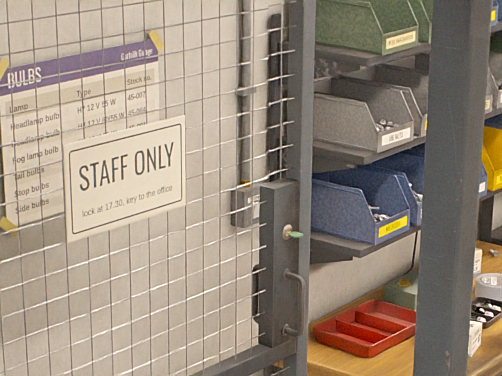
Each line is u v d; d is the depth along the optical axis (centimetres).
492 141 375.7
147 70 278.7
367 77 342.3
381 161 351.1
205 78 296.2
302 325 299.5
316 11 307.5
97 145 245.3
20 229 260.5
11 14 246.4
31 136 256.1
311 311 353.7
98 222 250.2
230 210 314.6
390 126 323.9
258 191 315.2
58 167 263.8
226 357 326.7
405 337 342.9
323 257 322.1
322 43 308.8
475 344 338.5
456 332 166.4
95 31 265.1
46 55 255.8
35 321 269.6
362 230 319.1
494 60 367.8
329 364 328.7
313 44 286.7
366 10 300.6
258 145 317.9
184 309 308.7
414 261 393.8
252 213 286.9
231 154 310.1
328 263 355.2
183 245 303.1
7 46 247.3
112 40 269.5
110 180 250.0
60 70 258.4
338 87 328.6
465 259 163.9
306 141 292.9
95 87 267.3
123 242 286.1
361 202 316.9
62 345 277.7
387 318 356.0
